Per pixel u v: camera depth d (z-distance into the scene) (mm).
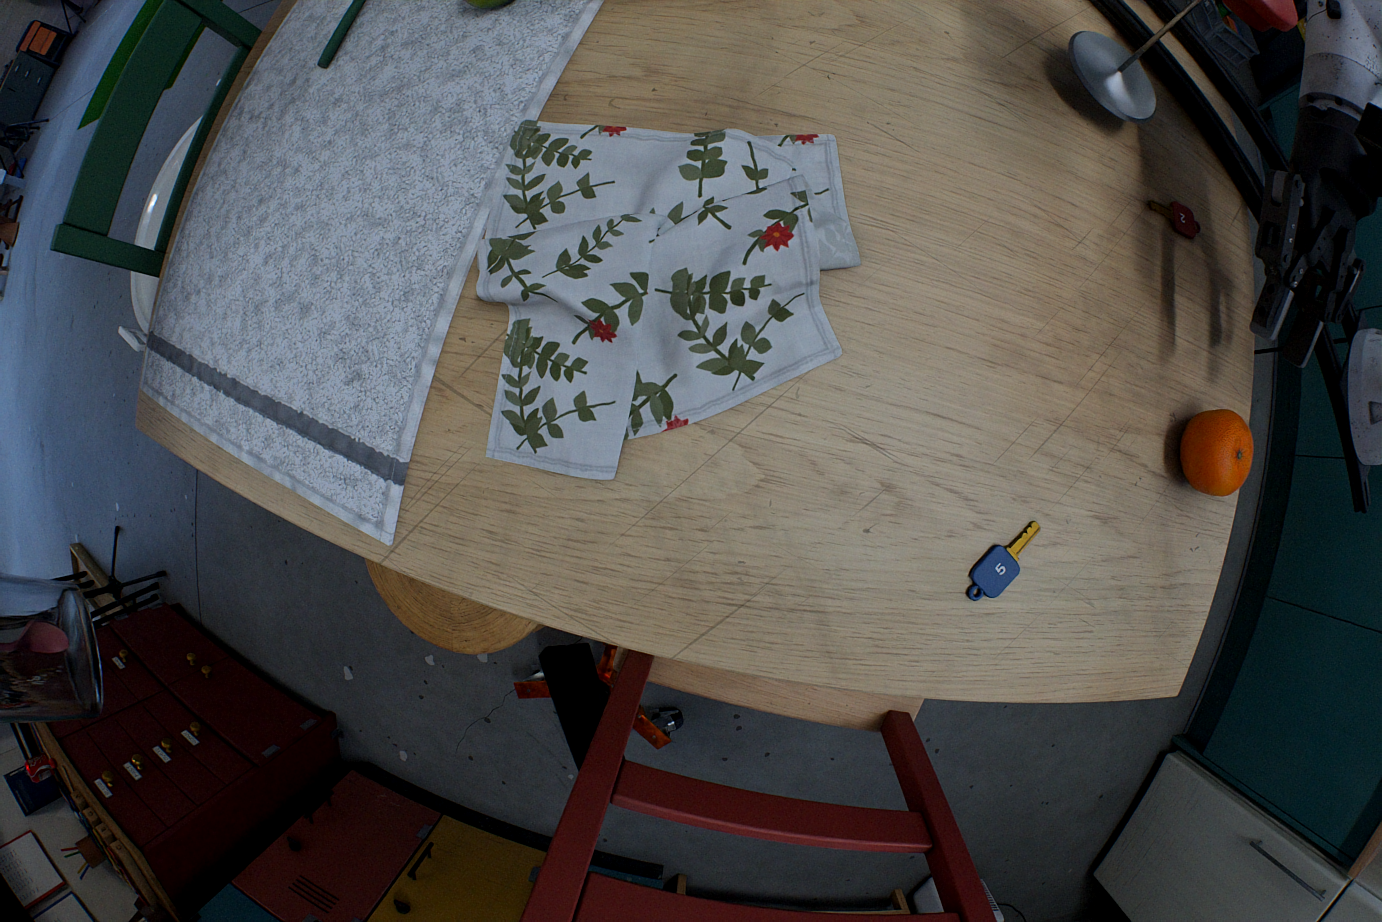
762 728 1002
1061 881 987
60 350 1018
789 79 279
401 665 1003
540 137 276
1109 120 279
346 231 273
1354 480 266
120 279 1023
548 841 974
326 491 270
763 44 280
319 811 714
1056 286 277
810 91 279
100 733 364
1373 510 542
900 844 339
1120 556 274
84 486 1007
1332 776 367
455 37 276
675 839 995
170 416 275
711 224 256
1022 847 992
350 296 272
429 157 274
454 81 275
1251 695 771
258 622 1003
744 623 273
